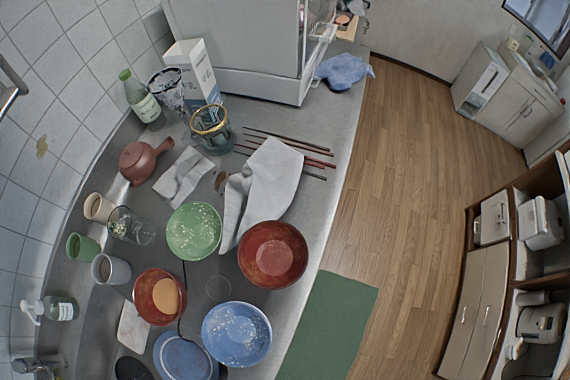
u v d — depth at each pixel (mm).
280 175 479
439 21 1203
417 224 1241
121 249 430
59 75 250
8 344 144
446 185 1334
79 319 355
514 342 434
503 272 684
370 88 1706
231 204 462
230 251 426
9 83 142
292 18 321
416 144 1471
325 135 523
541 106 876
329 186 471
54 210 339
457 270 1101
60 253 354
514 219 709
